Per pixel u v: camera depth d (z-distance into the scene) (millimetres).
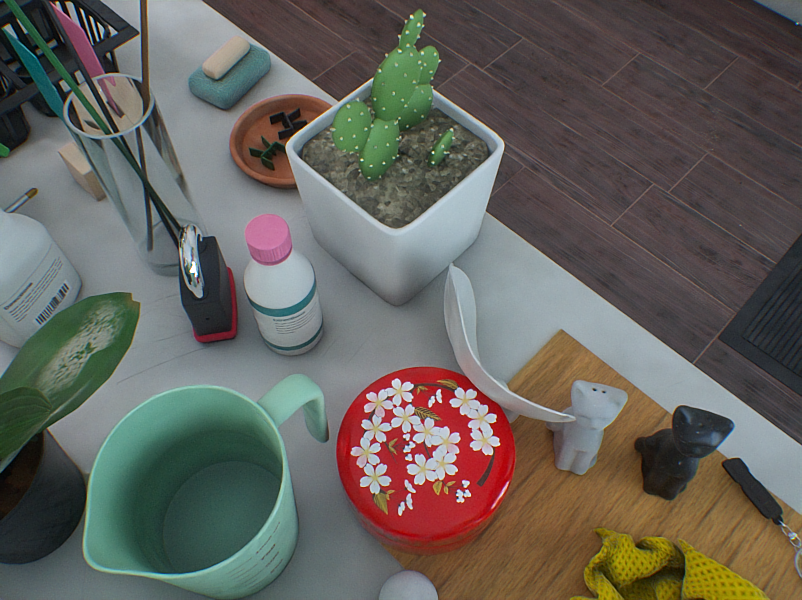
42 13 821
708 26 1959
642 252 1599
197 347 658
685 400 633
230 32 863
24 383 505
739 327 1503
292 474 600
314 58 1897
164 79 824
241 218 729
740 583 497
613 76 1869
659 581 540
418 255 615
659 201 1668
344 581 559
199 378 643
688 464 541
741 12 1987
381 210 584
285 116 773
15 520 488
